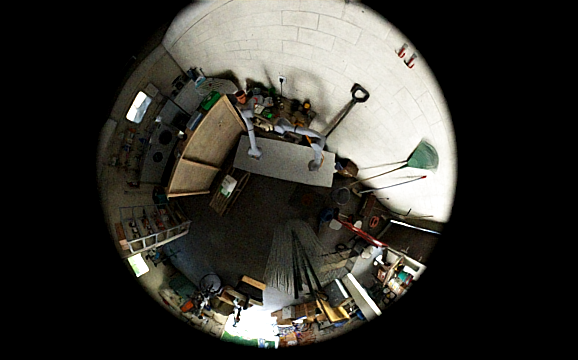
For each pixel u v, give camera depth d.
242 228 1.569
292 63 0.550
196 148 1.001
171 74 0.894
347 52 0.237
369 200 1.375
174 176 0.765
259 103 0.734
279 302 1.046
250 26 0.256
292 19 0.163
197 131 0.888
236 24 0.226
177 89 1.338
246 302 0.609
